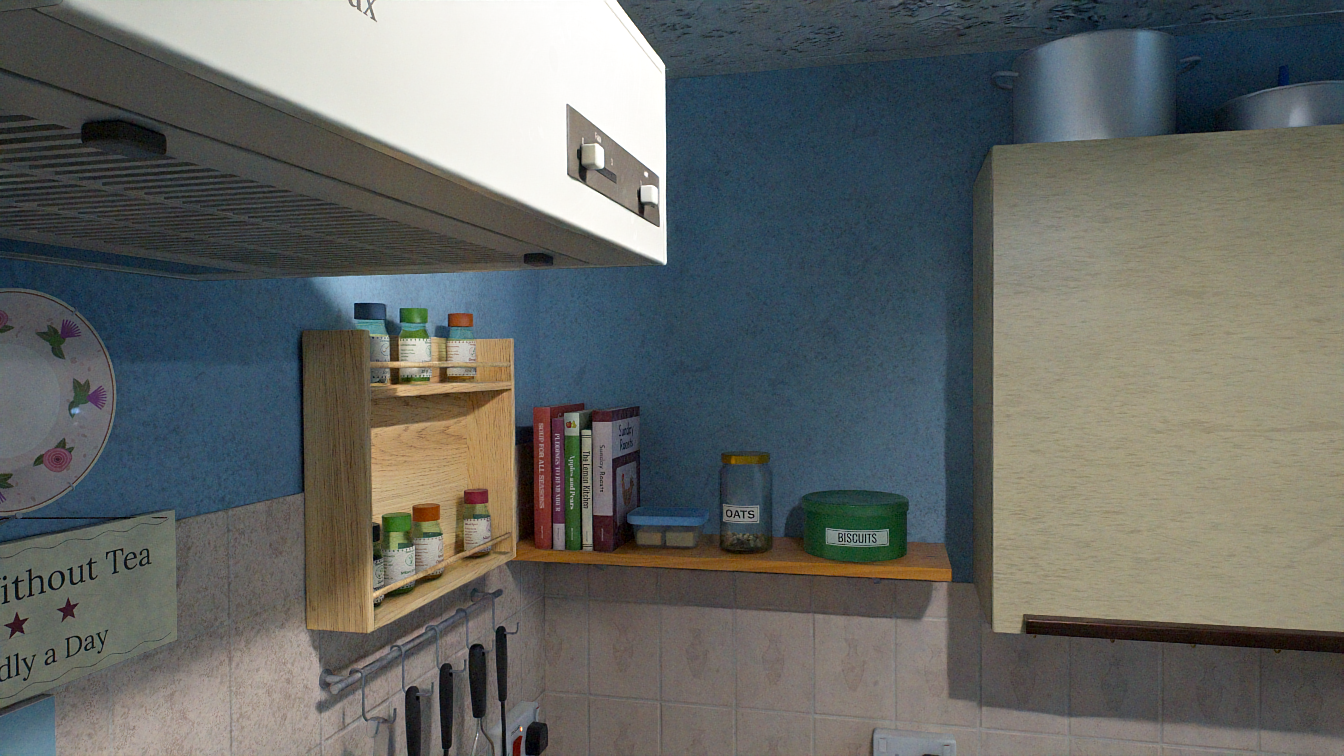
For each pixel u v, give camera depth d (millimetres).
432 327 1363
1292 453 1196
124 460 815
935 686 1603
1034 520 1274
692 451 1708
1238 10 1396
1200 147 1214
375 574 1083
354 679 1081
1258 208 1199
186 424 887
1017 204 1271
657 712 1727
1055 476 1266
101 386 770
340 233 588
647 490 1731
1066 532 1264
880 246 1618
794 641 1662
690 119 1697
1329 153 1179
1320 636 1170
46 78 269
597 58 600
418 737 1180
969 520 1591
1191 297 1221
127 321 818
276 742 1003
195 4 253
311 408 1045
